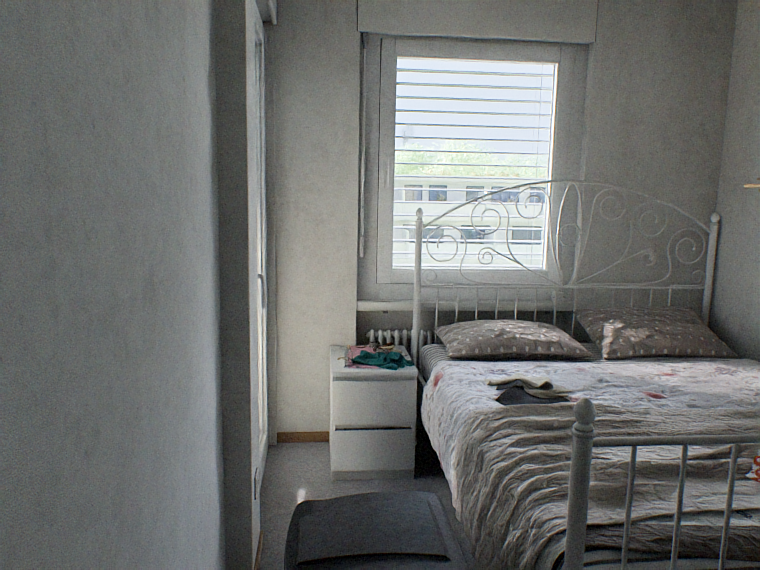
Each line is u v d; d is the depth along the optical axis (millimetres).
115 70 946
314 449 3283
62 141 751
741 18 3202
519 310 3350
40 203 692
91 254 849
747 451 1806
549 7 3134
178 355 1384
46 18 705
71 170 779
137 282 1066
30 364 669
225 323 1988
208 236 1757
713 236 3348
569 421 2015
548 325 3185
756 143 3089
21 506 650
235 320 1990
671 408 2242
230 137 1901
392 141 3206
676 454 1805
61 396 751
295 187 3162
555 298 3328
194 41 1547
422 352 3188
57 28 735
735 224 3242
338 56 3083
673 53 3243
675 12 3211
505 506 1659
